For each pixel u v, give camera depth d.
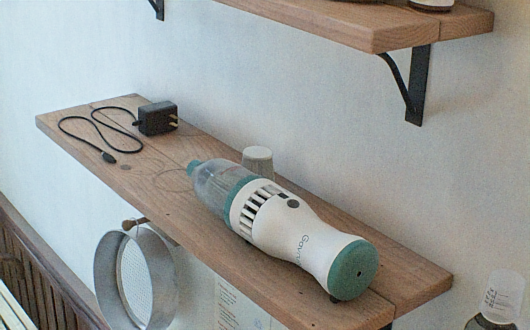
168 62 1.208
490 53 0.709
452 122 0.772
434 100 0.785
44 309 2.089
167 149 1.103
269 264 0.829
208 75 1.123
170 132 1.162
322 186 0.972
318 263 0.748
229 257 0.840
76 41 1.485
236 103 1.082
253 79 1.035
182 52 1.167
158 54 1.228
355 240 0.742
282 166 1.030
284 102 0.993
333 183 0.953
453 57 0.749
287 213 0.797
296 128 0.986
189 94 1.179
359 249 0.734
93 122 1.179
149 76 1.270
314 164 0.974
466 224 0.789
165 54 1.210
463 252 0.801
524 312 0.747
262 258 0.840
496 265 0.766
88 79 1.477
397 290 0.789
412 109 0.802
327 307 0.758
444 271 0.824
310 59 0.930
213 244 0.864
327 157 0.950
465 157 0.769
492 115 0.726
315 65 0.925
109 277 1.429
